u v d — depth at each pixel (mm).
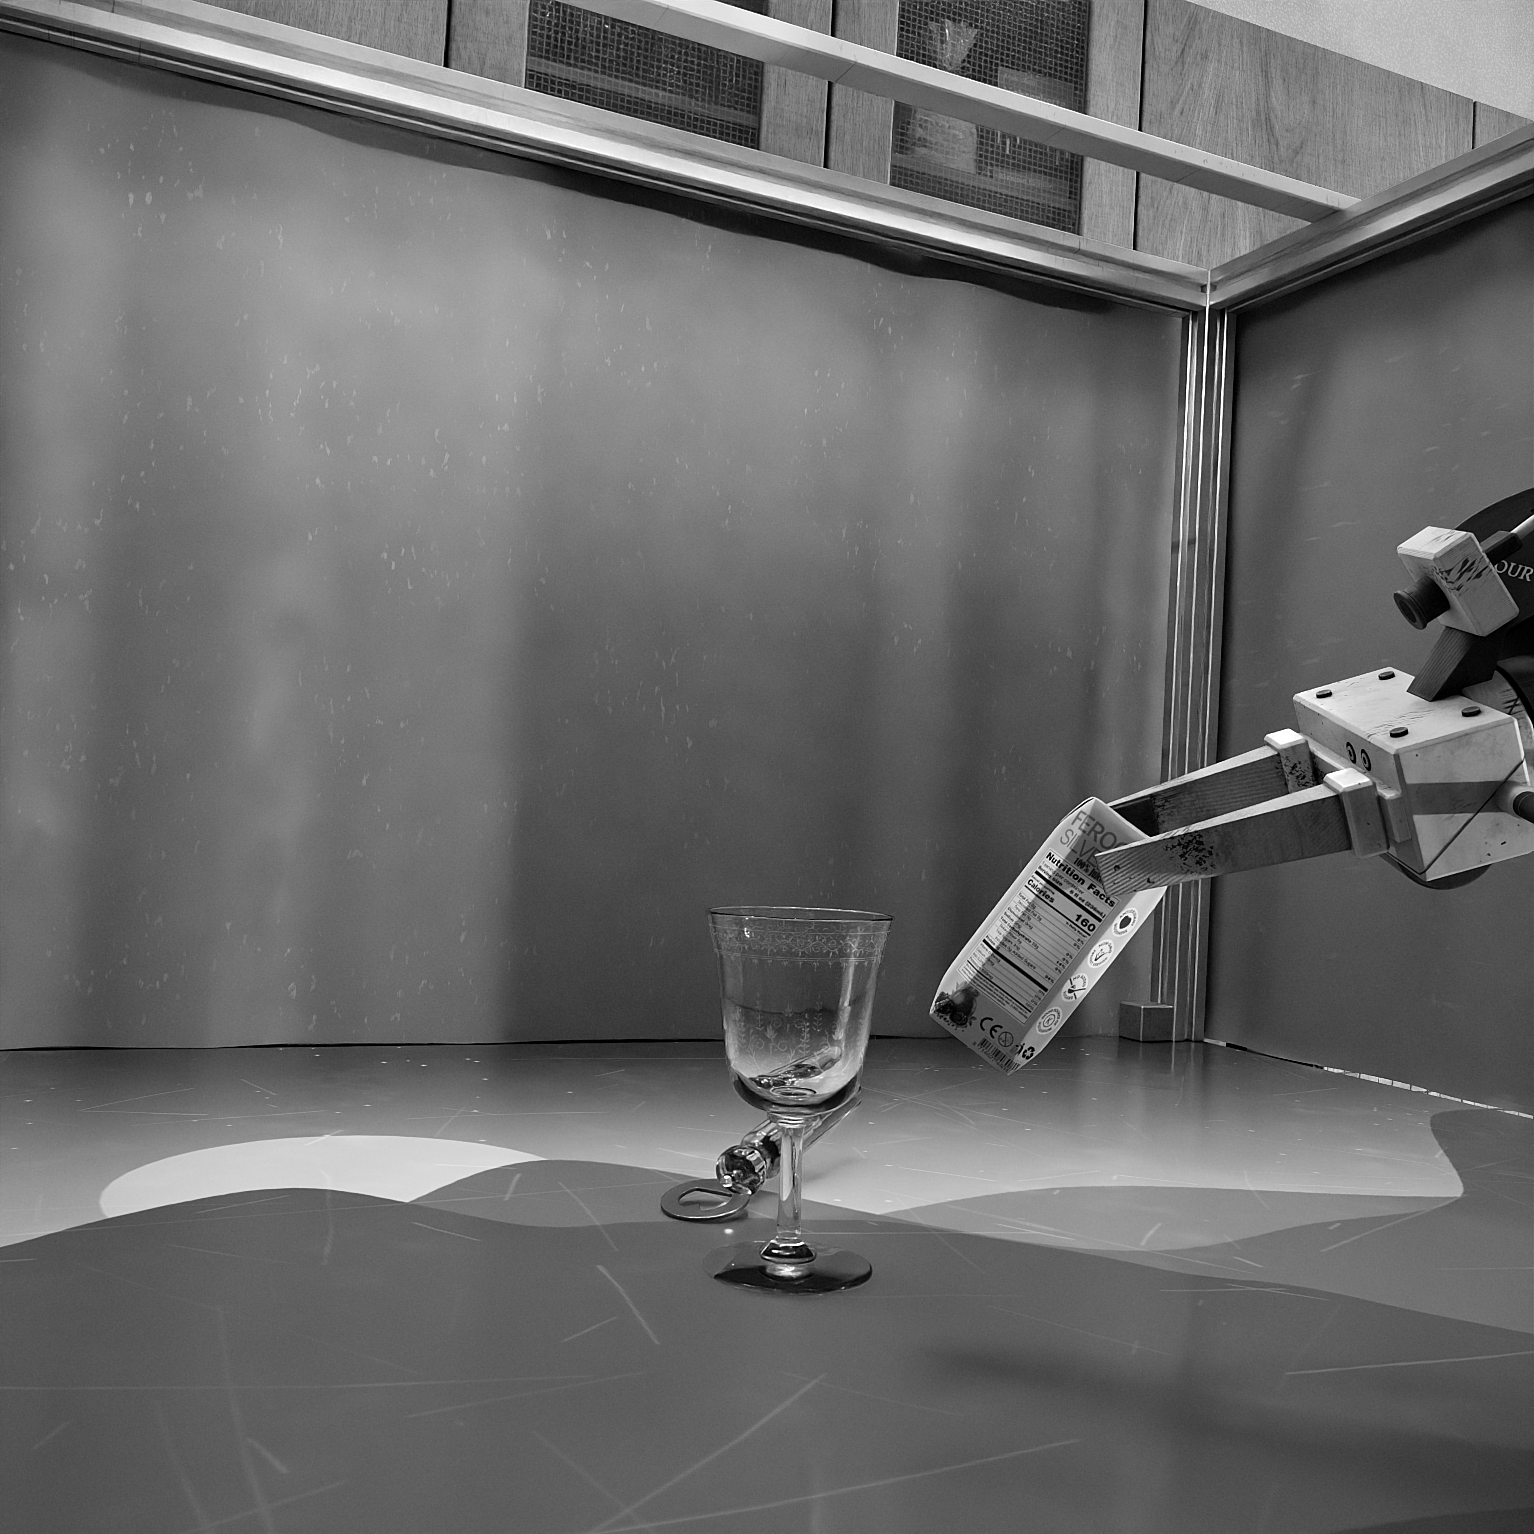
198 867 1132
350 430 1197
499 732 1237
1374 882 1334
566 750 1267
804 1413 498
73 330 1106
